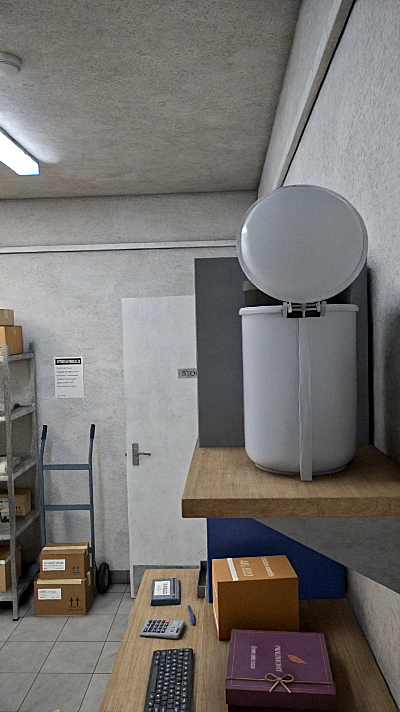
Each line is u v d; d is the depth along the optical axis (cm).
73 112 236.7
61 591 351.7
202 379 91.0
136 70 199.9
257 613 99.4
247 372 75.8
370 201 90.0
